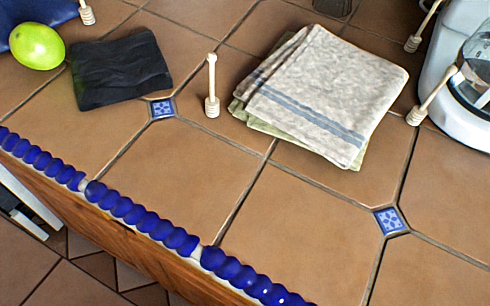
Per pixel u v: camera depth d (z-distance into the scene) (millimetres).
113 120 464
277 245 383
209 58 392
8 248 1231
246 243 382
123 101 481
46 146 434
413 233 405
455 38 557
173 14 603
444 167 459
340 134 442
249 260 371
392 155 464
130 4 614
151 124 465
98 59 498
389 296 361
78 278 1191
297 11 634
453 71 409
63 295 1157
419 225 409
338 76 502
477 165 464
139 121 466
